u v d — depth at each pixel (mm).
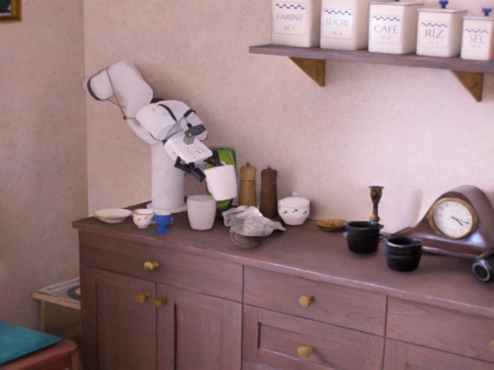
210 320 3013
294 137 3258
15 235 3570
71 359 3179
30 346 3101
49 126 3600
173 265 3035
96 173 3761
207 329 3027
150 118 3070
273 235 3083
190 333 3067
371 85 3069
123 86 3252
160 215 3071
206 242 3005
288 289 2824
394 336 2671
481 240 2822
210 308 2993
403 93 3018
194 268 2993
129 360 3232
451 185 2998
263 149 3333
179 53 3434
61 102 3623
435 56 2795
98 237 3178
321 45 2968
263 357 2925
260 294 2881
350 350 2766
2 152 3459
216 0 3307
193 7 3362
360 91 3094
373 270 2770
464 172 2967
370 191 3027
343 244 3001
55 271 3750
